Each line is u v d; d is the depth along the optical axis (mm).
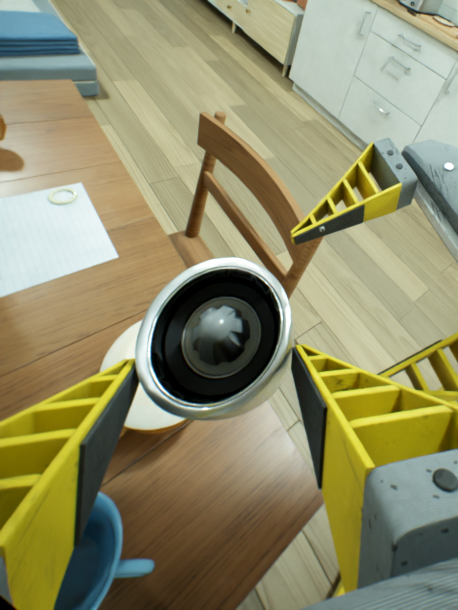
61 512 66
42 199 517
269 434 393
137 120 1871
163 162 1701
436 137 1920
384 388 98
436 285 1688
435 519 56
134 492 326
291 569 835
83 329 410
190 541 315
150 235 532
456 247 201
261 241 696
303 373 112
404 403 97
